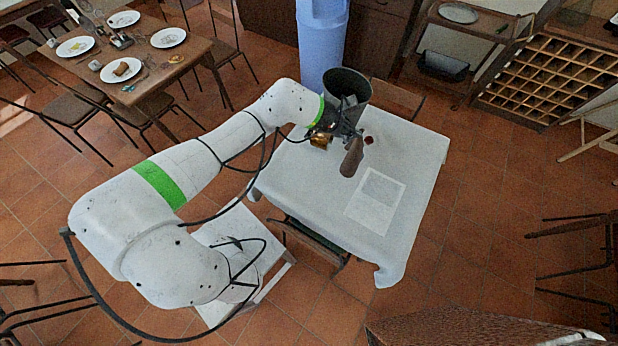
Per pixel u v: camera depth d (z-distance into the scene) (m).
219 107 2.322
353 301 1.458
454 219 1.731
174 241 0.345
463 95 2.108
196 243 0.367
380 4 1.845
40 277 1.519
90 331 1.369
